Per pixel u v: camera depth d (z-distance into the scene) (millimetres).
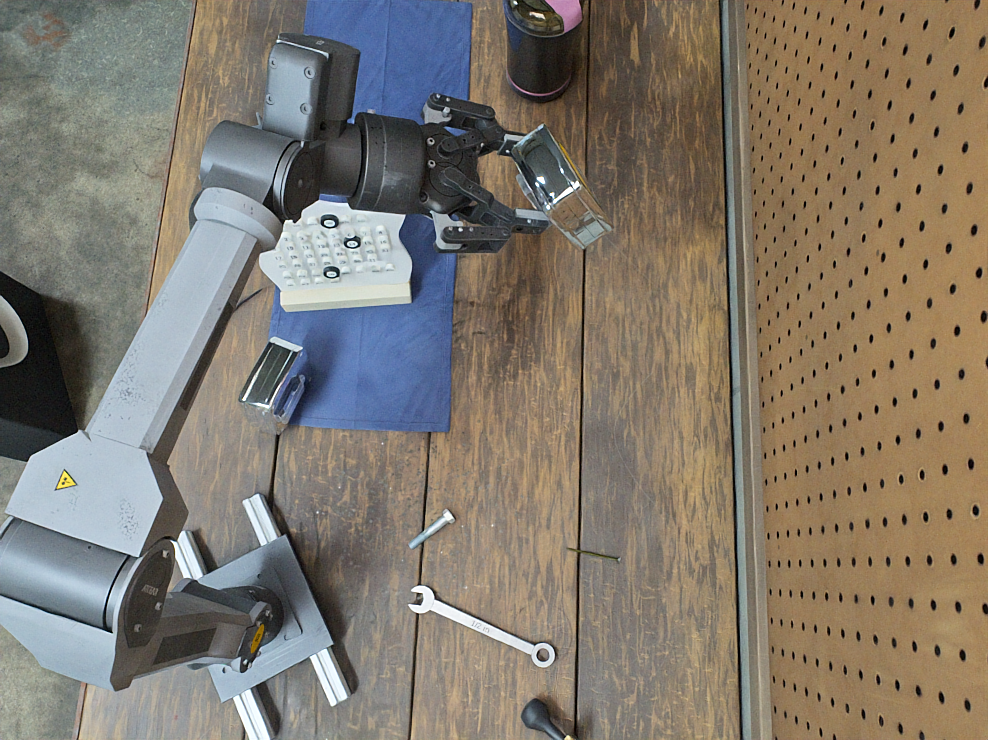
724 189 993
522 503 894
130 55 2067
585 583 873
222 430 914
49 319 1889
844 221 610
